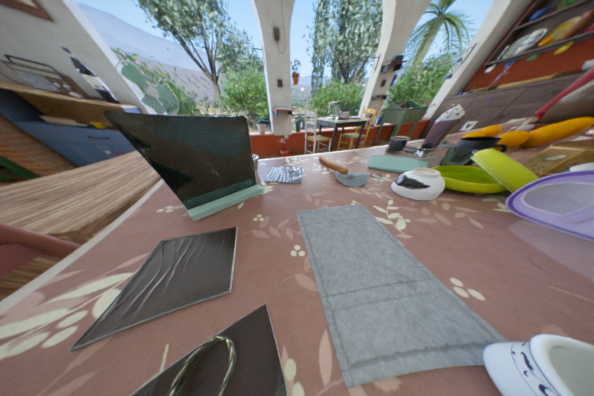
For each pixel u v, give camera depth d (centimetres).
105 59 181.4
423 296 21.5
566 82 260.5
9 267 34.1
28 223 54.2
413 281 23.1
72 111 195.9
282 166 64.4
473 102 320.6
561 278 25.4
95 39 177.2
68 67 181.2
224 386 13.9
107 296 22.0
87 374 17.1
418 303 20.7
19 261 34.9
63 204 62.3
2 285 60.1
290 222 34.2
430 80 559.8
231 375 14.8
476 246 29.2
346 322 18.7
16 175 180.1
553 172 46.1
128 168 92.8
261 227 32.8
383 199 42.5
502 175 38.0
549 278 25.2
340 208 38.5
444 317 19.8
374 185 49.7
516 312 21.3
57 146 188.6
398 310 19.9
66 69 181.7
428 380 16.0
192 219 35.0
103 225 57.4
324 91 522.3
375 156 73.9
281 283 22.6
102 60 181.5
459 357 17.3
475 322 19.8
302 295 21.3
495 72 327.2
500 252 28.4
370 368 16.0
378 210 38.1
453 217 35.9
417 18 249.9
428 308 20.4
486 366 16.1
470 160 58.5
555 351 14.9
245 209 38.4
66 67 181.1
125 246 28.4
